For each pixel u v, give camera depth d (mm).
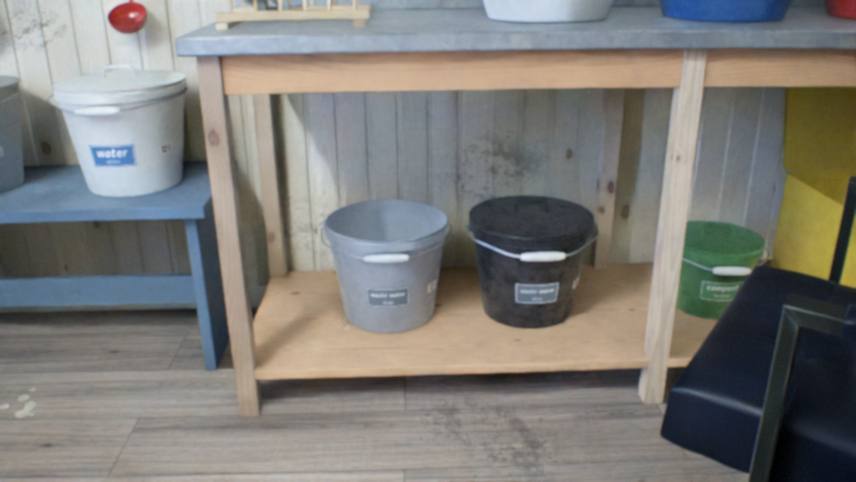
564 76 1446
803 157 1973
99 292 1974
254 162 2071
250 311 1640
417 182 2110
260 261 2193
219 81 1417
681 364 1698
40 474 1518
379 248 1691
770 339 1052
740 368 983
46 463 1551
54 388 1822
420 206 1943
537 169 2108
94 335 2076
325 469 1532
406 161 2085
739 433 943
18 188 1846
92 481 1498
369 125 2050
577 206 1886
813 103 1953
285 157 2069
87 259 2171
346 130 2046
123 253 2160
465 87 1448
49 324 2139
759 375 966
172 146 1794
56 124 2009
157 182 1788
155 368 1909
